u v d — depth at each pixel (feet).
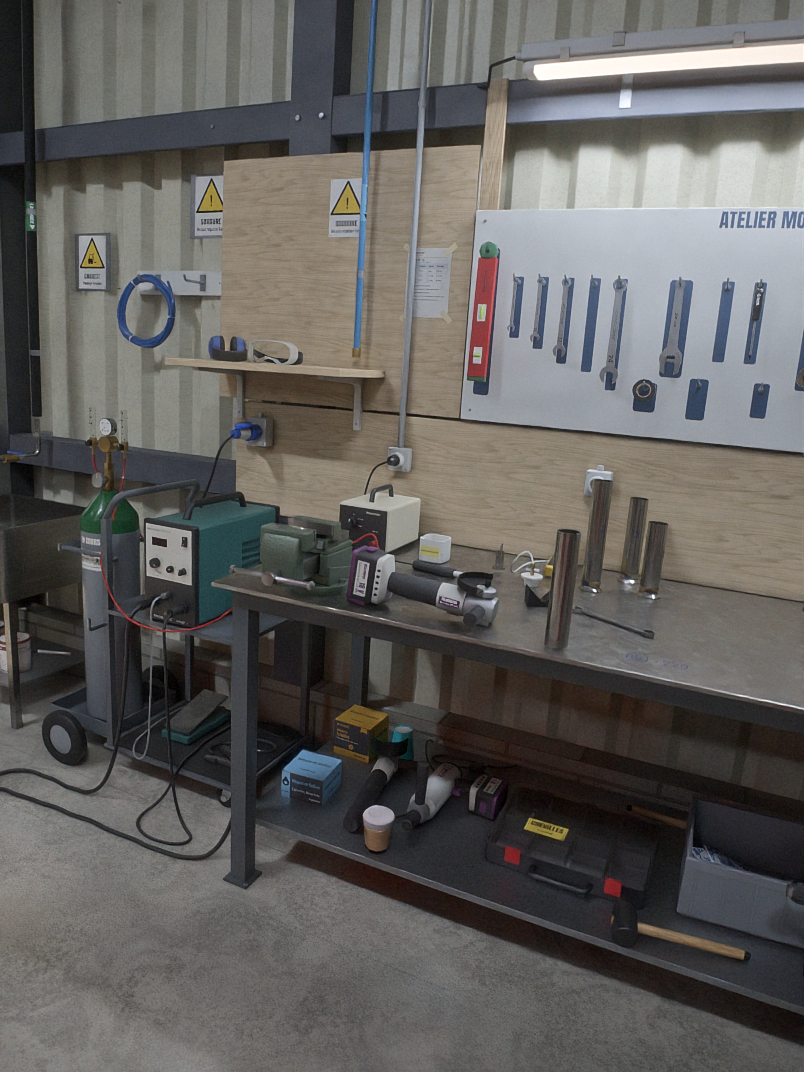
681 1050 5.480
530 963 6.260
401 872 6.406
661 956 5.582
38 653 10.477
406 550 7.757
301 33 7.872
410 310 7.802
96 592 8.781
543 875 6.262
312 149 8.056
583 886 6.233
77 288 10.286
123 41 9.432
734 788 7.636
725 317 6.590
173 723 8.803
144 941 6.217
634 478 7.227
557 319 7.206
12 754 8.908
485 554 7.802
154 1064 5.113
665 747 7.978
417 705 9.099
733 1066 5.359
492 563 7.462
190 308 9.679
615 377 6.927
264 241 8.463
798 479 6.628
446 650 5.664
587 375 7.182
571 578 5.175
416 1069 5.220
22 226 10.652
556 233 7.067
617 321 6.859
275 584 5.757
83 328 10.543
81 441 10.552
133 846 7.420
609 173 7.223
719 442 6.794
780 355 6.462
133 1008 5.555
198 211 9.236
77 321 10.496
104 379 10.369
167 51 9.037
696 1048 5.502
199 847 7.482
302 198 8.172
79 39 9.711
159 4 9.119
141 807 8.069
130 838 7.482
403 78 7.889
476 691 8.805
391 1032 5.512
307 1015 5.612
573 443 7.414
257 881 7.051
